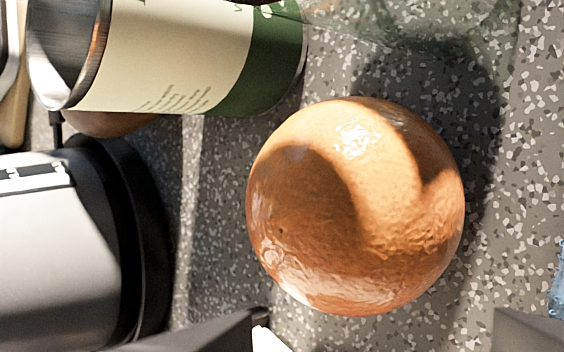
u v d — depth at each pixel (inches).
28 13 7.89
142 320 12.47
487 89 7.00
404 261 5.57
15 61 18.12
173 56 7.18
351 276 5.61
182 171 12.19
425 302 7.95
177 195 12.41
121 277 12.17
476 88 7.12
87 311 11.68
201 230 11.83
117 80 6.87
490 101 6.99
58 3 8.18
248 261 10.77
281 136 6.18
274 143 6.23
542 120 6.49
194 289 12.21
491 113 6.99
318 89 9.14
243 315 2.72
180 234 12.44
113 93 7.08
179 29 7.05
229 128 10.89
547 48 6.35
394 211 5.41
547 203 6.53
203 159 11.59
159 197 12.98
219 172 11.22
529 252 6.74
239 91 8.65
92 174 12.55
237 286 11.08
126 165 12.78
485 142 7.09
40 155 12.53
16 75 18.71
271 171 5.99
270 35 8.42
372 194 5.40
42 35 8.13
